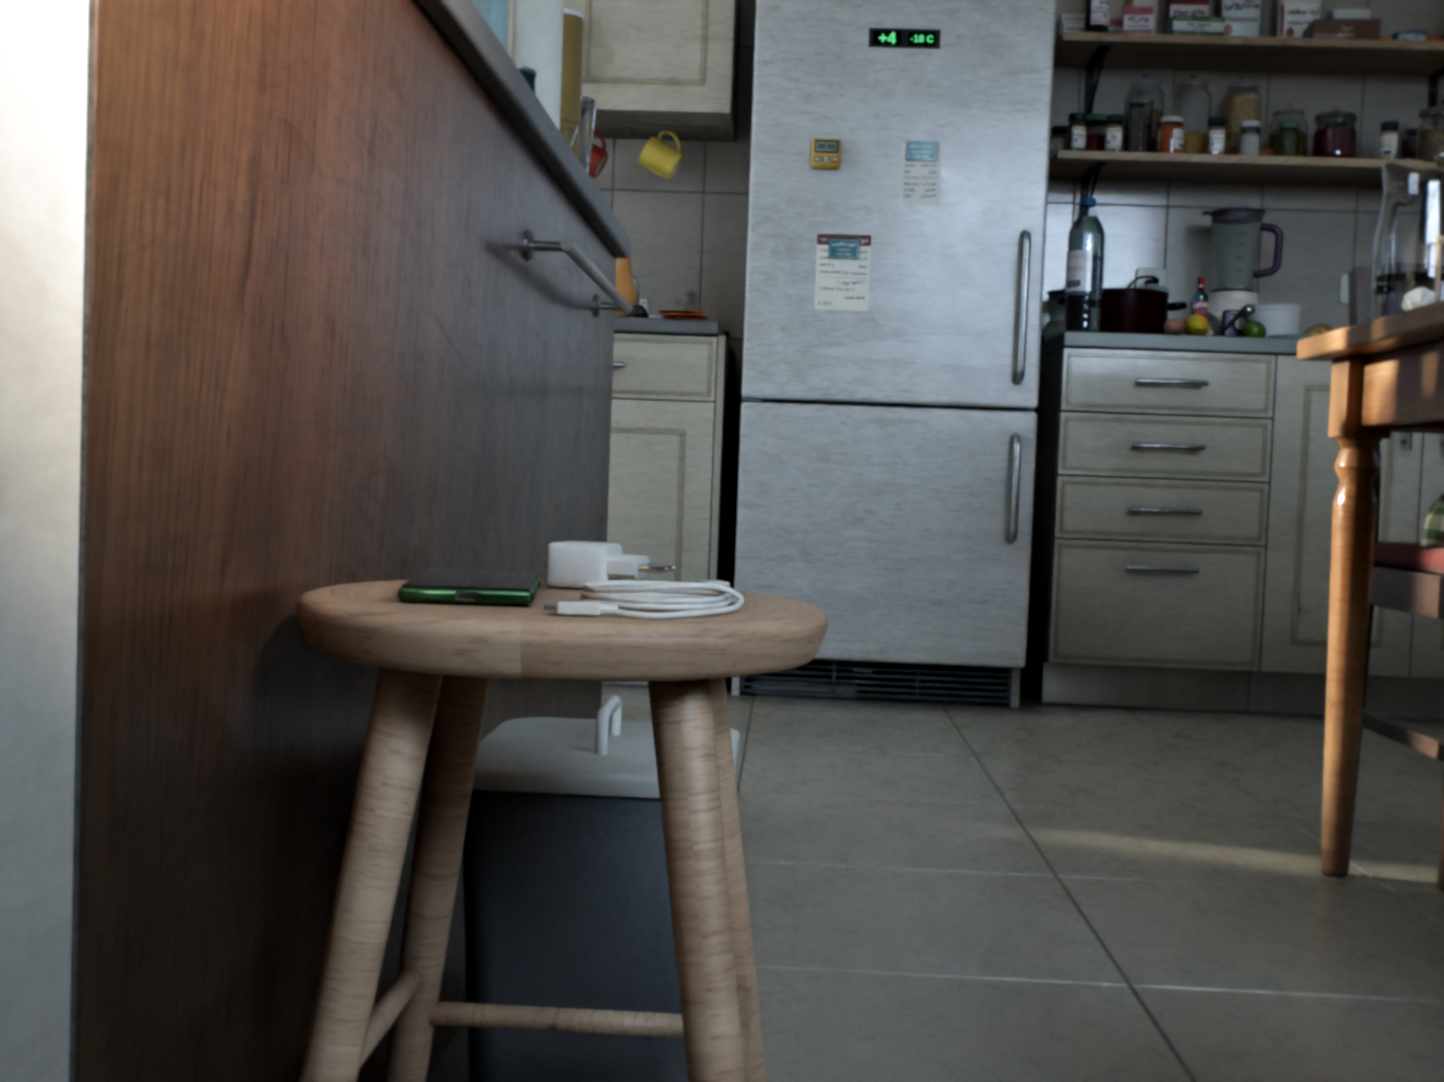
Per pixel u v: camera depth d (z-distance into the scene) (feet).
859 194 11.592
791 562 11.738
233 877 2.672
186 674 2.426
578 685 7.080
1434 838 7.848
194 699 2.463
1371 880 6.927
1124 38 12.821
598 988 3.691
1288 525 11.841
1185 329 12.045
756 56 11.584
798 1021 4.842
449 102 4.062
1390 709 12.110
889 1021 4.874
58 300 1.958
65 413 1.989
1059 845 7.384
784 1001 5.023
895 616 11.722
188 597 2.422
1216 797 8.710
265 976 2.862
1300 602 11.864
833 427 11.679
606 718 3.885
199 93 2.387
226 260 2.526
